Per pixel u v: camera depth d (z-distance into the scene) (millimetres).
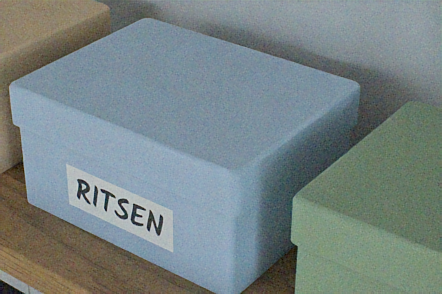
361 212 473
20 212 632
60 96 582
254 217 543
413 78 635
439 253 444
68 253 594
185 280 570
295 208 487
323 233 482
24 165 627
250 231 544
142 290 562
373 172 506
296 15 674
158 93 585
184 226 552
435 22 608
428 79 628
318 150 574
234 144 531
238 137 538
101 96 581
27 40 654
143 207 567
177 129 546
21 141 618
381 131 544
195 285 566
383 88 653
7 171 677
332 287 498
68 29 678
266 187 535
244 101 575
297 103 573
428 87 631
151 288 564
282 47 693
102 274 575
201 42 650
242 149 527
